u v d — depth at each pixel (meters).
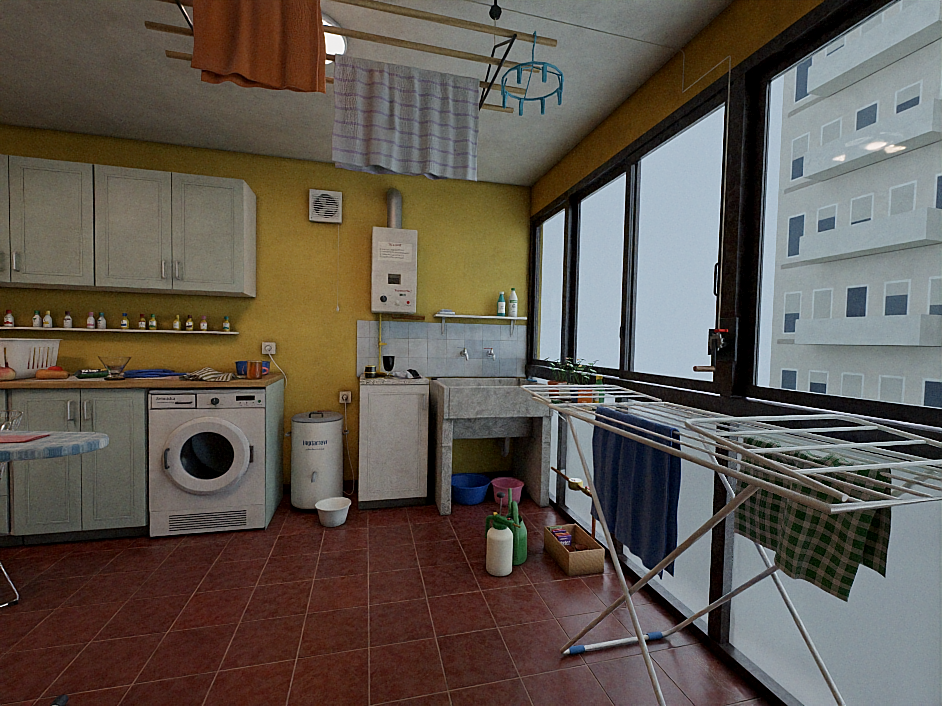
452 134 1.583
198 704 1.309
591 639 1.633
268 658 1.502
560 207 2.952
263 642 1.580
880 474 0.816
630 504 1.303
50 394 2.205
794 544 0.926
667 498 1.168
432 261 3.269
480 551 2.296
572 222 2.804
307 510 2.789
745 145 1.505
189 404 2.365
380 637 1.619
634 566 2.091
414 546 2.339
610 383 2.270
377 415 2.761
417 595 1.890
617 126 2.256
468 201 3.320
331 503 2.702
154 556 2.172
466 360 3.228
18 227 2.367
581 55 1.855
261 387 2.546
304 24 1.178
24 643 1.549
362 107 1.500
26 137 2.616
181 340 2.869
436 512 2.801
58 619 1.682
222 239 2.621
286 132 2.613
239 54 1.128
